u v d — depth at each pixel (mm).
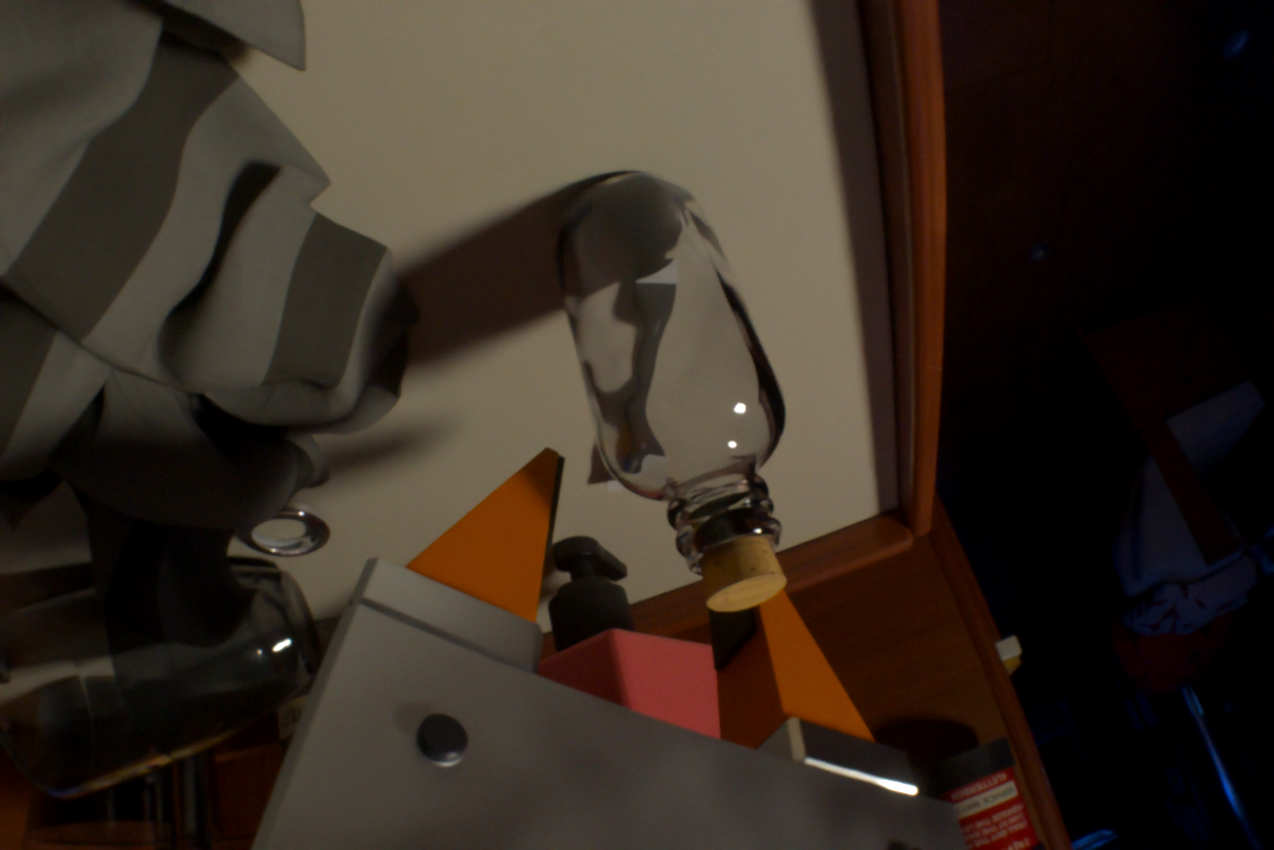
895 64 149
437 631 105
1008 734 938
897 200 192
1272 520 1605
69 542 238
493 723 89
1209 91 1290
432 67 141
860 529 389
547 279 200
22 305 121
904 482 351
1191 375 1763
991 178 1408
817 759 123
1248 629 2957
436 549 123
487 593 121
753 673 150
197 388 146
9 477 132
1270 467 1889
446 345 211
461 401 233
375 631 90
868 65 166
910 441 302
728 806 96
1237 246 1819
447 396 229
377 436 236
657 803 91
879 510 388
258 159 142
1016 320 1864
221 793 460
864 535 387
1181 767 2806
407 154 157
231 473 169
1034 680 5921
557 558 325
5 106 93
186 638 180
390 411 228
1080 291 1822
